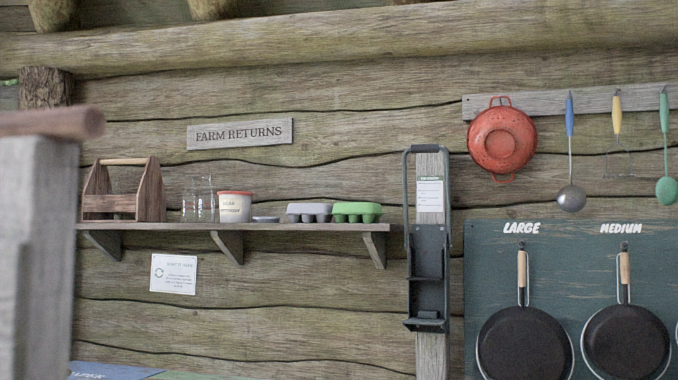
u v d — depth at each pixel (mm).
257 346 2276
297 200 2284
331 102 2256
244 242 2332
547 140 1990
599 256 1891
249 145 2332
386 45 2020
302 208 2085
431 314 1903
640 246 1855
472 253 2021
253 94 2367
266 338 2266
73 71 2537
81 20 2756
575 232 1920
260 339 2274
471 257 2021
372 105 2203
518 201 2011
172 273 2419
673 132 1870
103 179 2440
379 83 2198
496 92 2063
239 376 2291
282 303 2263
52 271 656
